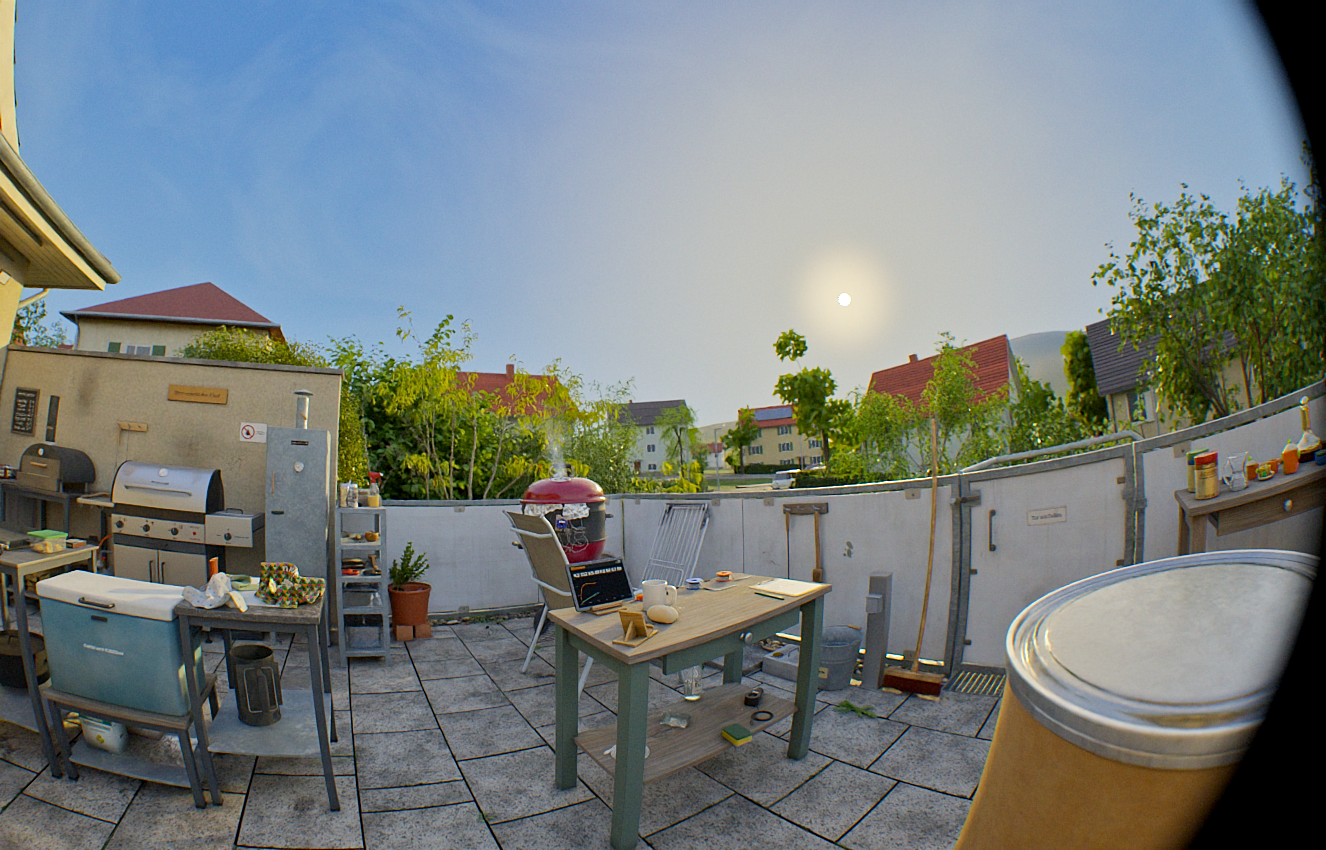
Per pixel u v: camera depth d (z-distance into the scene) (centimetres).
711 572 297.4
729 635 113.1
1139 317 275.6
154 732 99.8
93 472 256.2
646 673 99.9
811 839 68.0
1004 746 19.6
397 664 242.0
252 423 321.2
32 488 192.2
